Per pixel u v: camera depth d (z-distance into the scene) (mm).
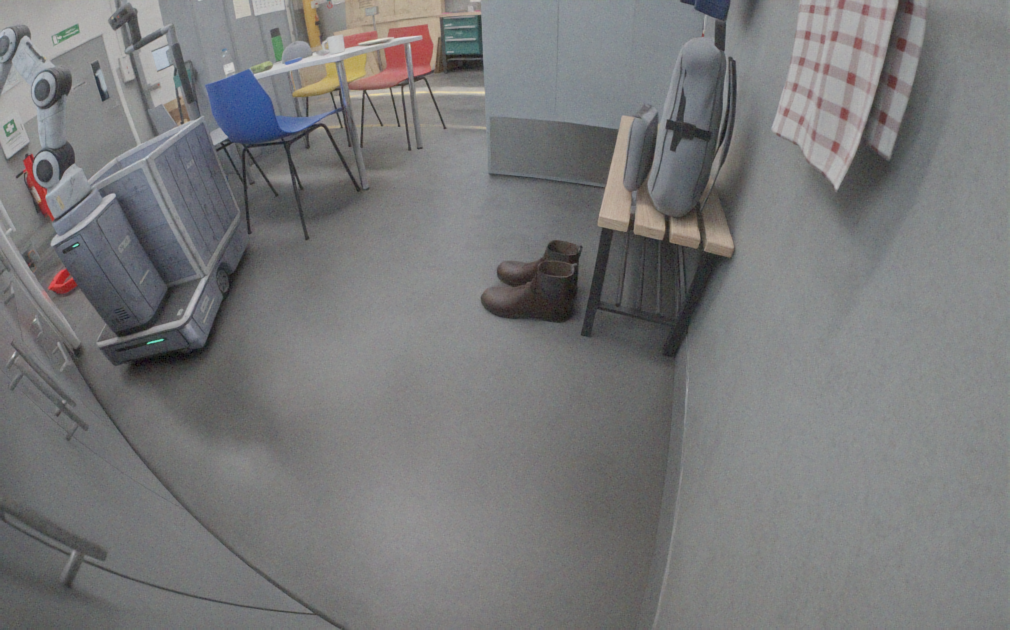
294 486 789
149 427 869
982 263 95
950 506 88
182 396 963
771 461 367
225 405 948
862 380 233
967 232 109
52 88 372
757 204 584
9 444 130
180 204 964
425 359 1066
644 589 606
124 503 311
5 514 72
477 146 2232
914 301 174
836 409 265
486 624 582
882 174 217
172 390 978
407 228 1561
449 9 4358
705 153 599
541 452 856
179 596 213
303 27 4885
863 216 256
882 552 134
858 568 152
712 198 818
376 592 625
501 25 1323
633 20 1153
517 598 620
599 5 1150
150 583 191
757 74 571
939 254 143
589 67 1366
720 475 506
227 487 768
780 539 282
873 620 106
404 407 955
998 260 78
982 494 63
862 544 161
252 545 669
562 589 627
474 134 2411
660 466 805
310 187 1966
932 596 67
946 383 124
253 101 1114
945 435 114
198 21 1457
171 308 1003
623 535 698
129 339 922
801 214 406
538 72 1447
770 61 493
